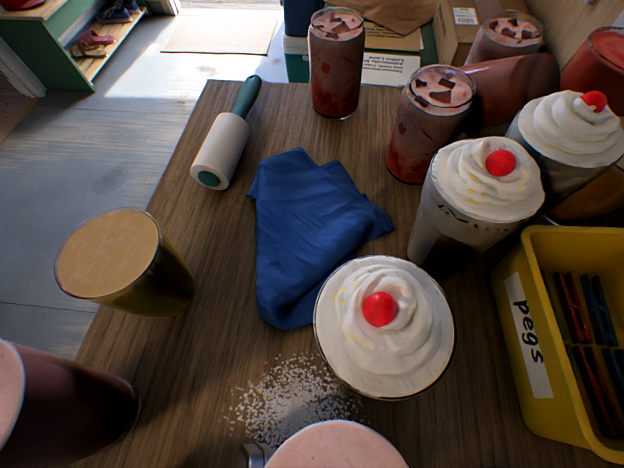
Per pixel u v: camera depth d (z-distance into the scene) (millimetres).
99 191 1589
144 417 290
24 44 1759
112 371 311
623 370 290
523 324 277
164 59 2184
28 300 1300
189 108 1904
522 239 275
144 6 2431
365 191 418
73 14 1818
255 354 316
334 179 423
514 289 292
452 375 301
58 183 1625
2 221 1510
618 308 316
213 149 395
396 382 169
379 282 178
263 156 456
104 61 2075
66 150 1748
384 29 726
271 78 2037
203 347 321
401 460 149
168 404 295
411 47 685
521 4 603
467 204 224
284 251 353
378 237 375
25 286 1333
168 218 404
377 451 151
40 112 1924
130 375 309
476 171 220
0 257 1409
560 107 247
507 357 308
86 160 1704
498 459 267
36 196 1584
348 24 402
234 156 413
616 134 246
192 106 1913
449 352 177
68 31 2148
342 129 480
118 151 1732
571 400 212
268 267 335
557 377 232
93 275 239
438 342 168
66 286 235
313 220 388
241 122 432
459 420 282
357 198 401
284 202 400
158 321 336
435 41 693
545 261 327
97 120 1871
